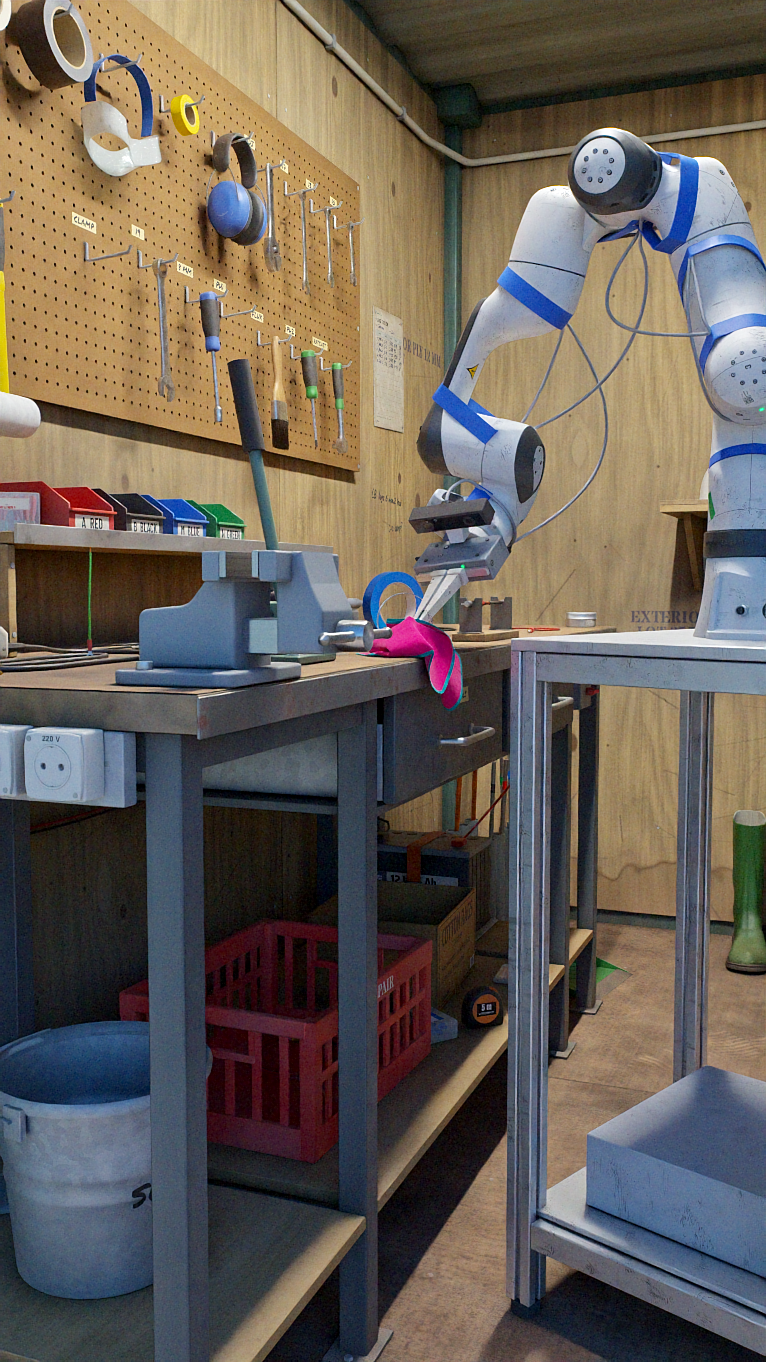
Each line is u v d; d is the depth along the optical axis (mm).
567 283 1675
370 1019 1538
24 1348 1276
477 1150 2143
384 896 2592
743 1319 1423
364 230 3003
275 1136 1703
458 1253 1812
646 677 1463
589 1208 1650
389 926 2278
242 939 2097
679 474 3407
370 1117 1548
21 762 1102
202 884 1134
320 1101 1688
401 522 3297
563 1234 1604
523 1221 1638
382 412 3140
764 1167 1553
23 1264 1391
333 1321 1645
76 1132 1323
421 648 1574
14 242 1755
